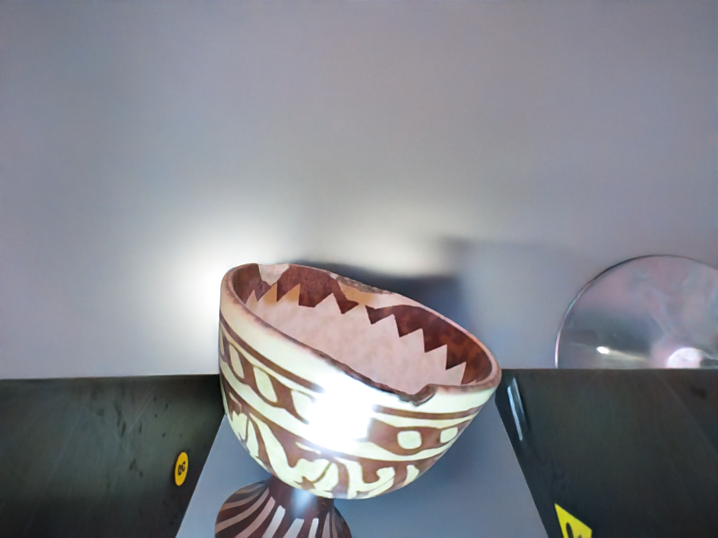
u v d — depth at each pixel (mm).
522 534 154
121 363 155
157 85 154
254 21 153
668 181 152
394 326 148
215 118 154
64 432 57
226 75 154
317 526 123
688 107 152
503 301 153
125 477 71
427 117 153
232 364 96
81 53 154
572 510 75
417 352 142
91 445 63
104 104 154
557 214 153
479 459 154
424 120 153
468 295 153
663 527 52
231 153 154
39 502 53
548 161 152
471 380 118
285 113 154
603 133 152
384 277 154
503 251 153
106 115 154
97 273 155
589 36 152
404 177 153
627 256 152
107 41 154
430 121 153
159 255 155
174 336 155
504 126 153
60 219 155
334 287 149
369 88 153
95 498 63
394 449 90
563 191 153
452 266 153
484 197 153
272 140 154
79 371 155
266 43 153
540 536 154
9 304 155
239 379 94
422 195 153
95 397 64
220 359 103
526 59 152
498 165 153
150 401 79
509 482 154
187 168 154
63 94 154
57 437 56
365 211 153
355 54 153
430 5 152
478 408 98
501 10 152
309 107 153
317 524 123
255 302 129
